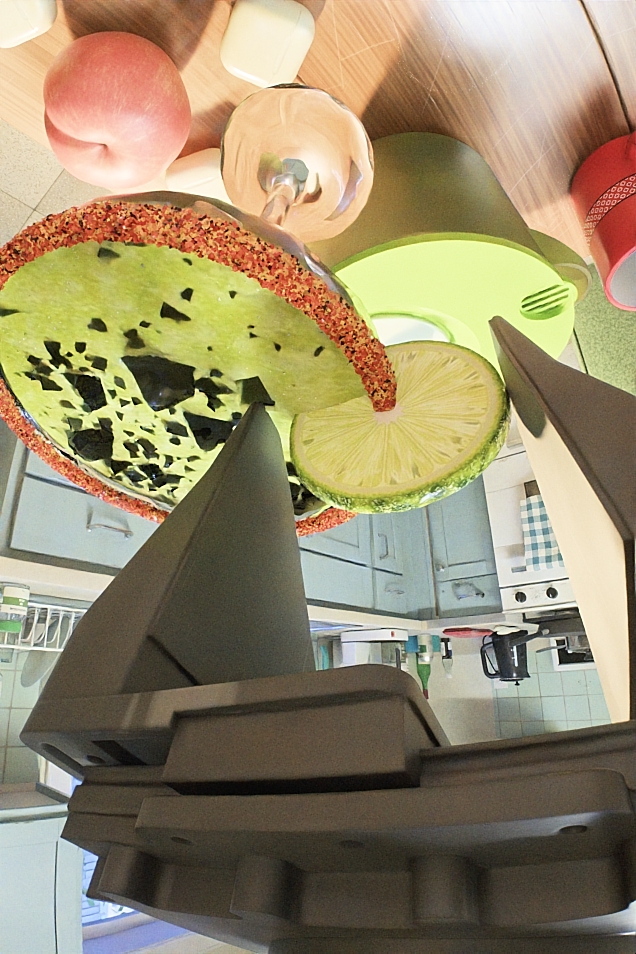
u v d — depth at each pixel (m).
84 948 1.332
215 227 0.090
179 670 0.078
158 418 0.143
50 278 0.108
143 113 0.235
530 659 2.313
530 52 0.262
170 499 0.181
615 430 0.064
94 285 0.108
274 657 0.103
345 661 1.981
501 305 0.278
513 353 0.091
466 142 0.320
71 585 1.006
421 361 0.120
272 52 0.249
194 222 0.089
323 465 0.114
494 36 0.255
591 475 0.061
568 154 0.324
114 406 0.142
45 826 1.065
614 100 0.284
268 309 0.106
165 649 0.075
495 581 1.945
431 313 0.292
